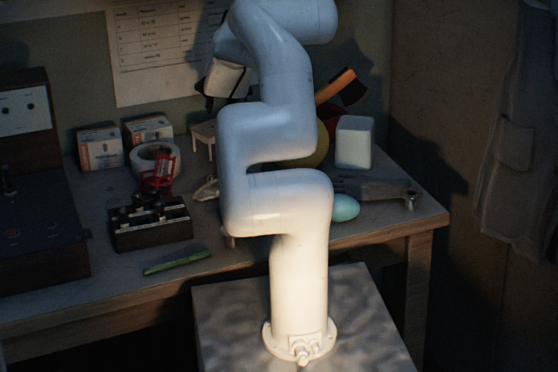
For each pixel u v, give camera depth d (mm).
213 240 1649
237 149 1196
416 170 2225
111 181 1865
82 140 1885
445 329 2233
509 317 1916
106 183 1856
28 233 1522
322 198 1209
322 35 1312
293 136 1211
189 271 1555
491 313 1974
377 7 2164
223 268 1567
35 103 1670
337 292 1469
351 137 1876
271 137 1204
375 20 2178
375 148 2004
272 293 1299
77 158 1965
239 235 1213
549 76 1520
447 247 2139
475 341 2089
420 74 2107
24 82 1661
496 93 1693
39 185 1682
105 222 1710
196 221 1712
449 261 2142
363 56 2210
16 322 1431
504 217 1711
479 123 1887
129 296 1502
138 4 1898
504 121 1636
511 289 1887
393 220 1712
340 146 1892
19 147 1698
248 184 1201
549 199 1555
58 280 1515
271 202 1193
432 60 2037
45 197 1639
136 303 1515
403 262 1819
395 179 1835
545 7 1483
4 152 1689
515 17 1686
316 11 1297
